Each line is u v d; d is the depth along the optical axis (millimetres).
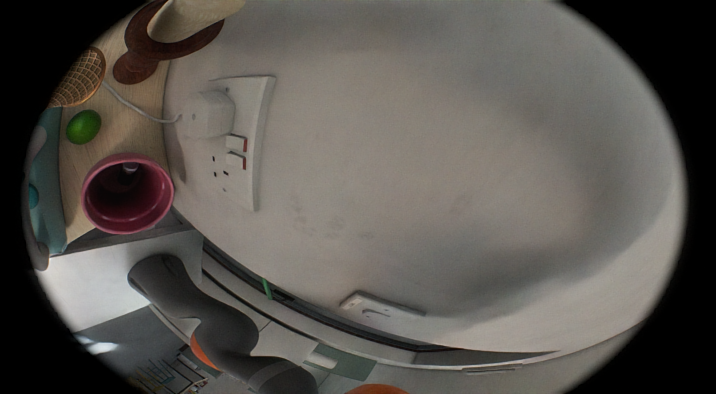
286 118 101
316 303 269
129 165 143
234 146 117
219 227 252
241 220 197
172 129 177
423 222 103
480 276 107
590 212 53
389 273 141
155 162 148
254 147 116
